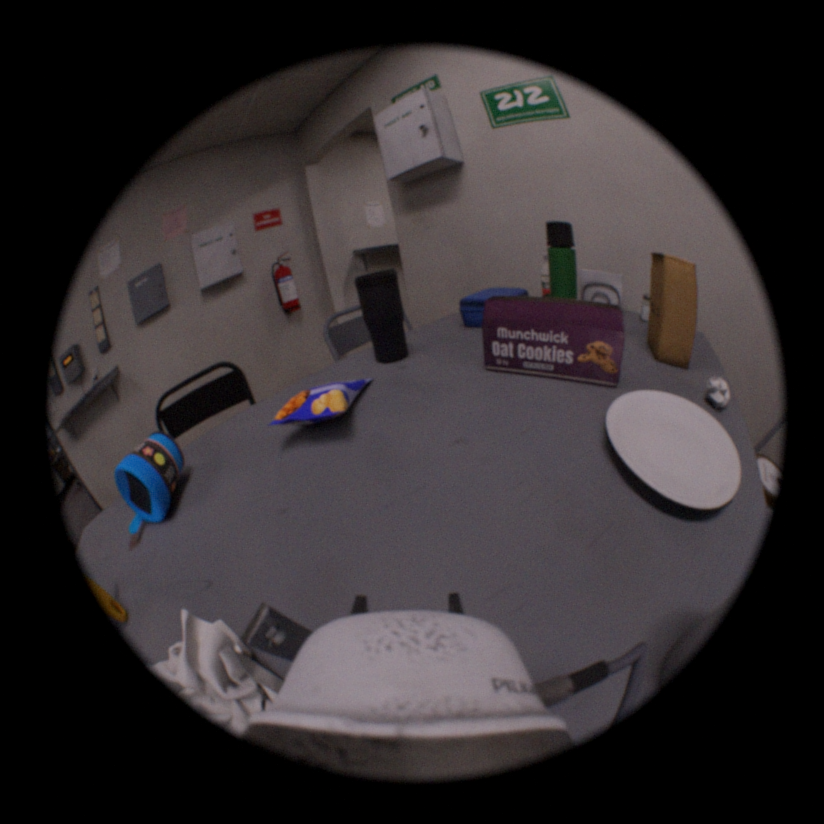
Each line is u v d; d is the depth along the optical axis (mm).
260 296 1821
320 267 2077
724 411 209
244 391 827
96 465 961
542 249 847
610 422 240
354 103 817
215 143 809
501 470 244
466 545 186
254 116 730
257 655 111
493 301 360
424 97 535
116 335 982
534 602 135
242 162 1142
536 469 236
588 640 98
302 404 325
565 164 552
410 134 726
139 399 1282
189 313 1441
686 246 402
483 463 257
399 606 151
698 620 58
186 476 309
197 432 1737
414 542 196
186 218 1081
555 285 567
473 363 459
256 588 165
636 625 89
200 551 194
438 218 1088
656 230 466
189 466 331
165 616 114
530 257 903
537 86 323
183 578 161
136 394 1252
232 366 768
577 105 307
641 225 502
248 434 384
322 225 1854
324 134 1135
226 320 1687
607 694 56
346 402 337
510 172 722
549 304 319
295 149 1382
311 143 1266
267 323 1942
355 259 2288
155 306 1155
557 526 180
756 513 79
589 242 695
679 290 267
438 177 941
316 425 371
